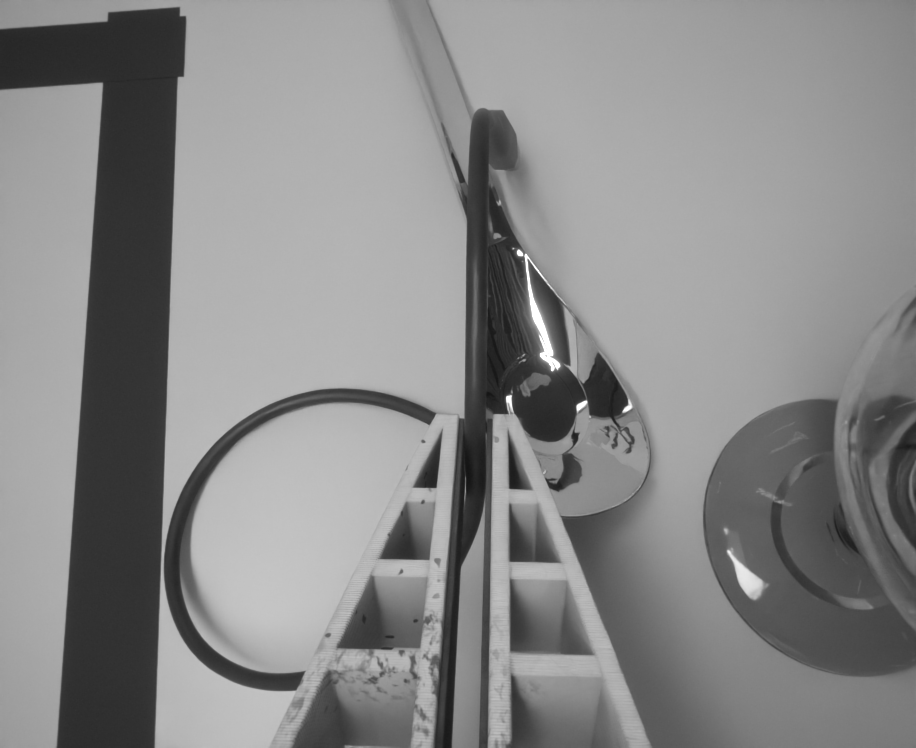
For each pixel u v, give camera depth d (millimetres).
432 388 212
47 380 214
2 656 192
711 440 207
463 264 224
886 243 225
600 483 185
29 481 205
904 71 243
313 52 247
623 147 235
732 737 185
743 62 244
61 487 205
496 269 214
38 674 191
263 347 216
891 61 244
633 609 194
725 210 228
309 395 208
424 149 236
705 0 252
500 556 112
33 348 217
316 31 250
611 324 218
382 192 231
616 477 184
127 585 197
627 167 233
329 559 198
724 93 241
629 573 197
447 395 212
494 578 108
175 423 210
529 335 213
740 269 222
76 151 237
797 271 222
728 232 226
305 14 252
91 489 204
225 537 200
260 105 241
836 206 228
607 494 180
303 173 233
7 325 219
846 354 214
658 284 221
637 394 211
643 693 188
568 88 242
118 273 224
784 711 186
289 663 191
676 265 223
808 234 226
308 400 207
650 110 239
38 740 186
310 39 249
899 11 250
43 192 232
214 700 188
